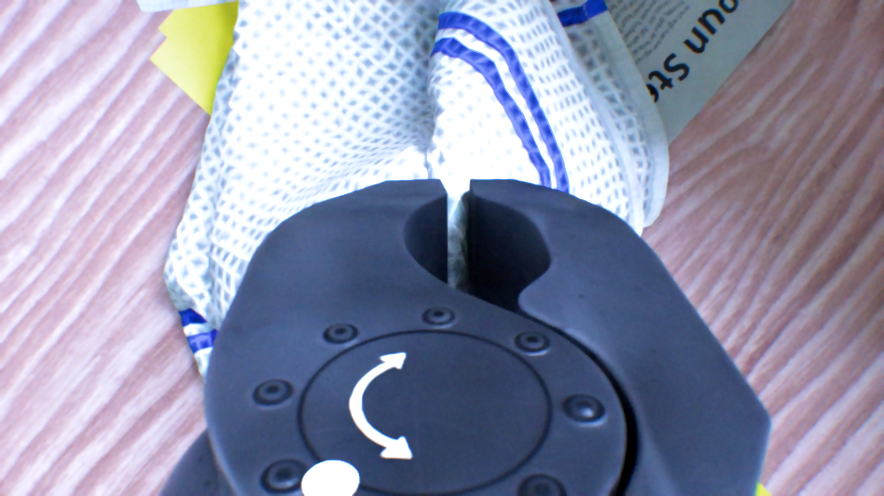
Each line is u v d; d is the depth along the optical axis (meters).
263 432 0.065
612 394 0.070
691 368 0.074
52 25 0.250
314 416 0.067
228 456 0.062
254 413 0.068
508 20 0.204
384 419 0.067
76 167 0.253
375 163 0.181
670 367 0.074
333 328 0.081
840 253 0.251
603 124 0.228
